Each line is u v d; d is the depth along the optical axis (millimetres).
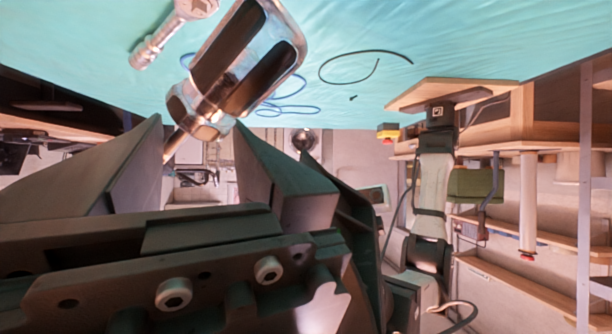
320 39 334
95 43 352
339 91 550
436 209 474
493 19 285
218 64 80
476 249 1977
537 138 1025
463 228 1913
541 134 1027
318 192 71
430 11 273
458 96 502
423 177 516
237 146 115
